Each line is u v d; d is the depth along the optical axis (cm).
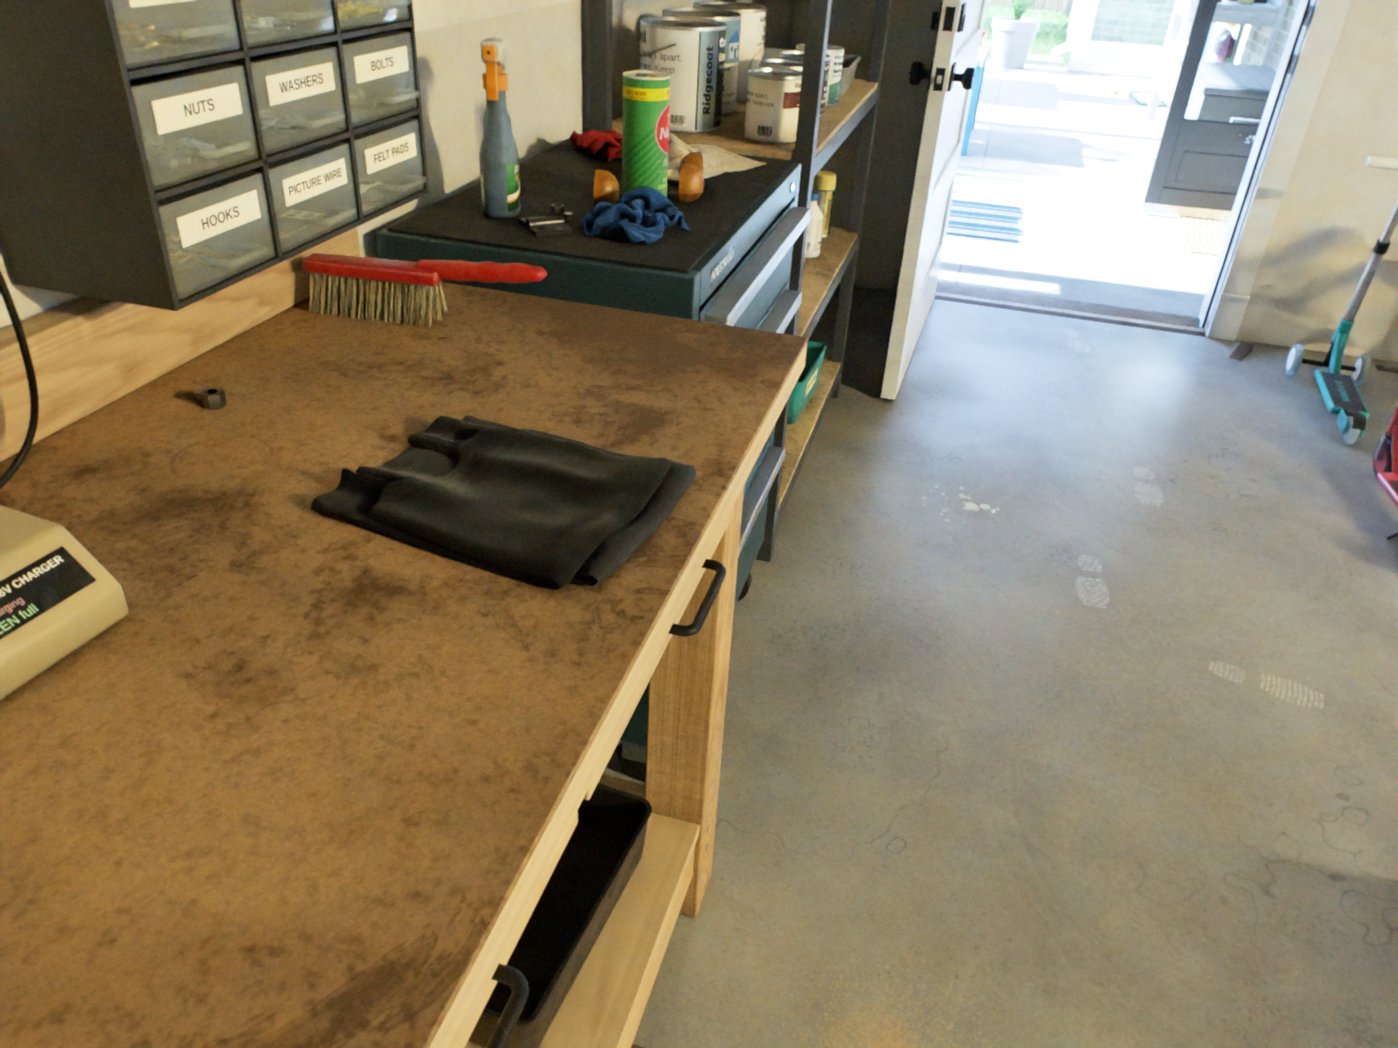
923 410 314.2
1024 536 254.3
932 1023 142.7
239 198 88.1
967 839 171.1
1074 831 173.7
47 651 62.7
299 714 61.6
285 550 76.2
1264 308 372.7
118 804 55.1
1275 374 353.2
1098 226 506.0
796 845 168.3
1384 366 363.3
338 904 50.5
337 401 97.9
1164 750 191.6
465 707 62.8
